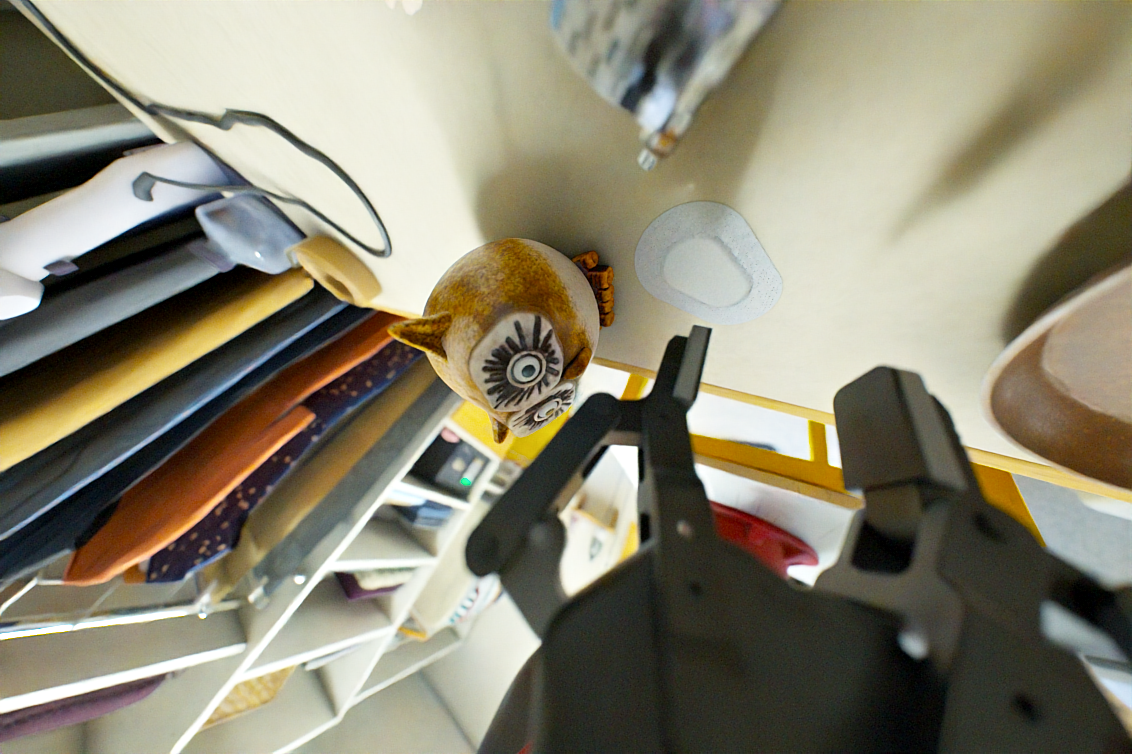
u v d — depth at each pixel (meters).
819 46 0.067
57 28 0.236
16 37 0.458
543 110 0.107
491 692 1.642
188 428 0.494
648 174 0.107
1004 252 0.079
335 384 0.812
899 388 0.065
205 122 0.230
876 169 0.078
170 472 0.553
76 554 0.462
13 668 0.462
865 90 0.069
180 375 0.553
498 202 0.154
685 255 0.123
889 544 0.059
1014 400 0.094
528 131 0.116
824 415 0.161
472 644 1.812
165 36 0.178
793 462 0.256
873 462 0.065
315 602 1.021
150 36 0.185
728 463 0.280
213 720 0.694
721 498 0.340
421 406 0.952
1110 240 0.069
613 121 0.099
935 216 0.080
